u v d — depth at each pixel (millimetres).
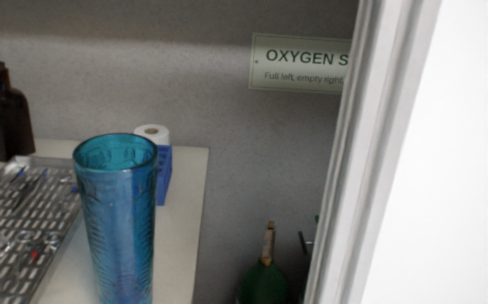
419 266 326
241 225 989
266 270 868
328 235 282
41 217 633
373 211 263
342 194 257
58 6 760
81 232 612
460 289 340
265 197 955
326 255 284
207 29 785
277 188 945
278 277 883
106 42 791
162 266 564
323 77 828
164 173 668
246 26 784
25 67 808
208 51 803
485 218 308
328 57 811
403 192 294
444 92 262
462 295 343
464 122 272
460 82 259
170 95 841
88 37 786
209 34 789
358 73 241
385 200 259
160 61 810
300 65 816
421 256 322
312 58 811
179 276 551
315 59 812
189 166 799
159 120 864
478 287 340
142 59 807
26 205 656
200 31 786
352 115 253
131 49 798
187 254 588
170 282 540
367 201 265
